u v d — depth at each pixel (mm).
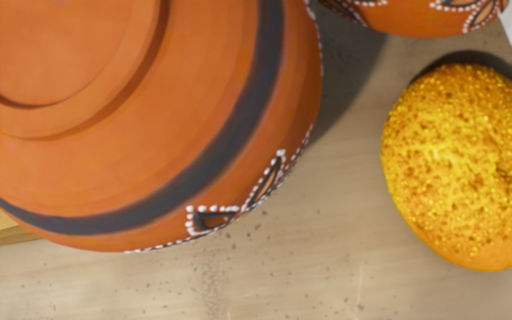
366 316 235
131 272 279
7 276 308
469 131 184
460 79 190
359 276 236
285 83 150
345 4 190
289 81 150
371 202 234
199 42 141
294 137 164
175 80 142
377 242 233
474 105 184
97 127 149
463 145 185
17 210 174
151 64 142
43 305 299
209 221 175
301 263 247
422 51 223
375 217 234
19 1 156
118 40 143
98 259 286
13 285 307
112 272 283
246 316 256
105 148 150
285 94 151
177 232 167
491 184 182
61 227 170
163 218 161
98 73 143
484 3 163
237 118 147
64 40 149
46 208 165
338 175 240
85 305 289
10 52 157
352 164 238
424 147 194
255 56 143
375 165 233
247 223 256
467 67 194
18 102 155
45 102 152
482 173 183
